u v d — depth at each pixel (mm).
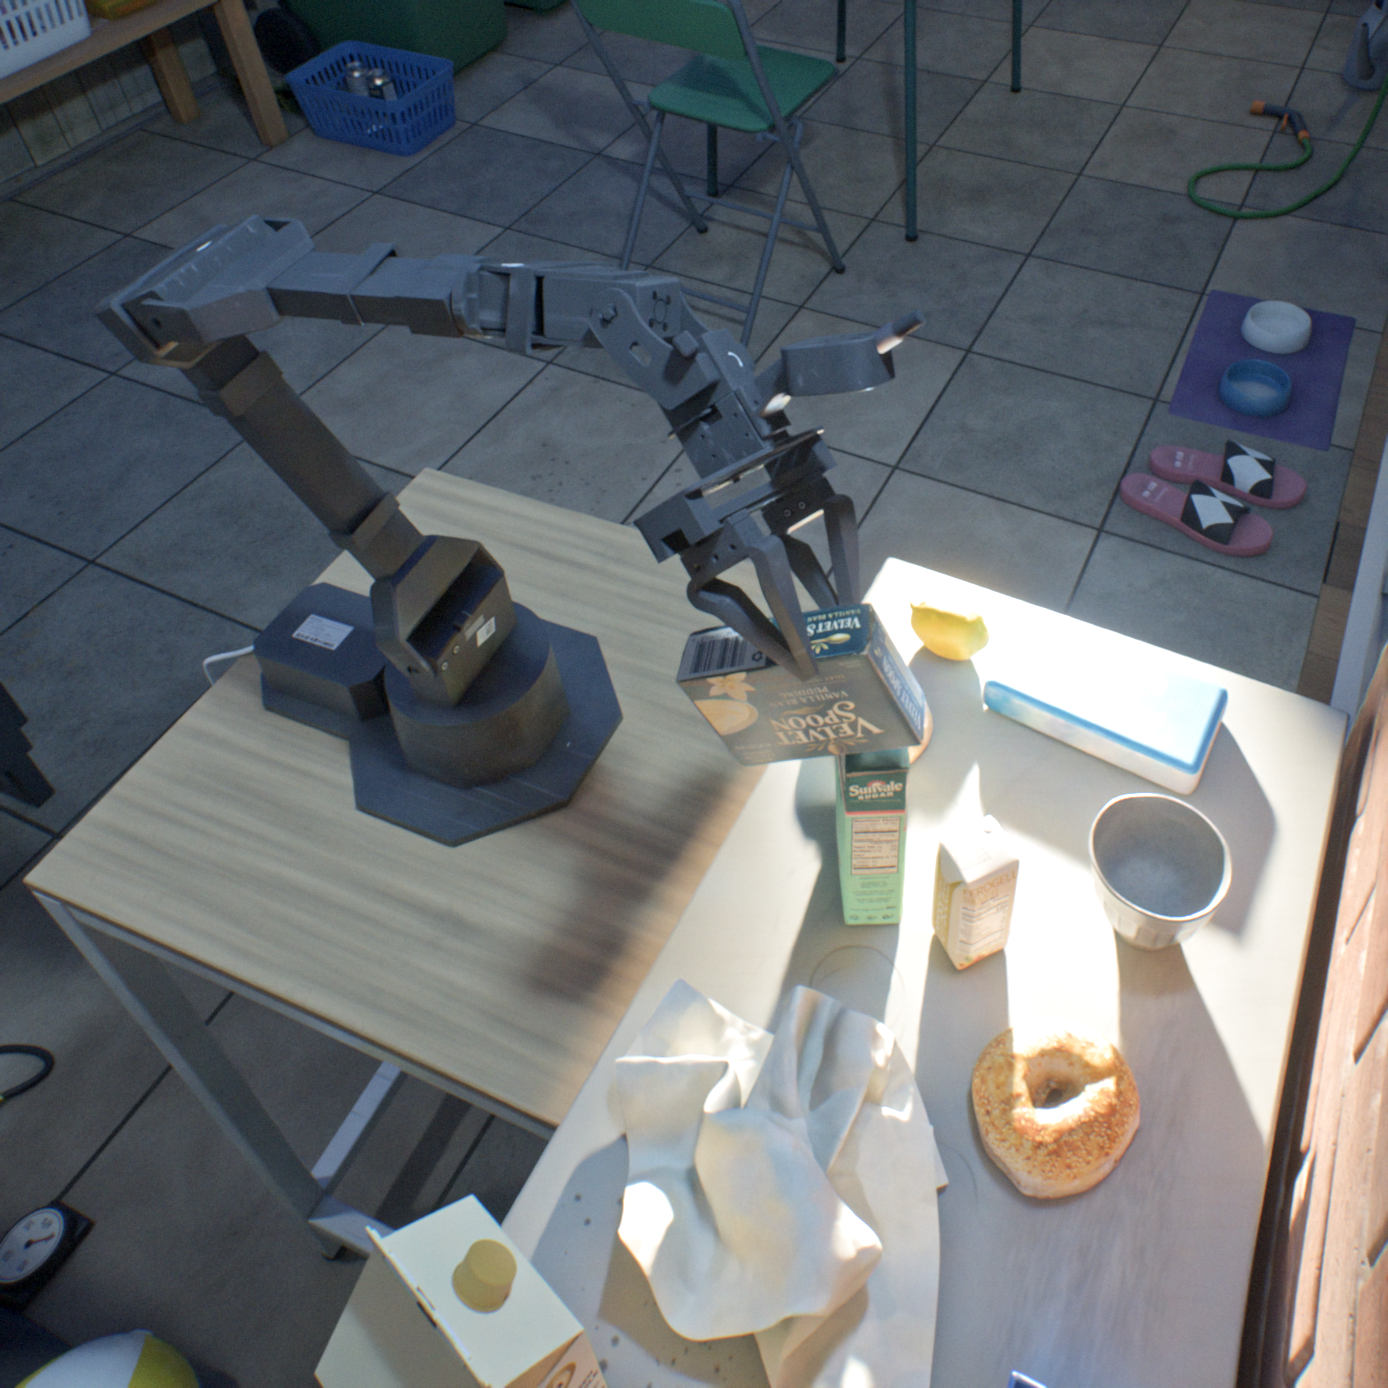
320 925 908
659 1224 686
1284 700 982
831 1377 664
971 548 2242
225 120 3534
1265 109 3413
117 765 1952
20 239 3088
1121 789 925
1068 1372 672
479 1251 510
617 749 1010
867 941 843
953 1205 728
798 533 2280
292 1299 1431
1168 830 839
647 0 2282
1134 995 814
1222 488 2334
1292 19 3877
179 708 2028
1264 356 2638
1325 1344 566
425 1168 1518
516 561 1168
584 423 2528
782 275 2915
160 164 3354
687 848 944
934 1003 812
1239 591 2156
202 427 2547
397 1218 1481
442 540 939
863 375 606
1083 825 904
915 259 2953
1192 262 2910
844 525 689
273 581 2227
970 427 2493
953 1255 710
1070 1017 804
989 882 771
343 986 875
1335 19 3868
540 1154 1525
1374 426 2469
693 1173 737
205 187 3262
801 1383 666
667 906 910
